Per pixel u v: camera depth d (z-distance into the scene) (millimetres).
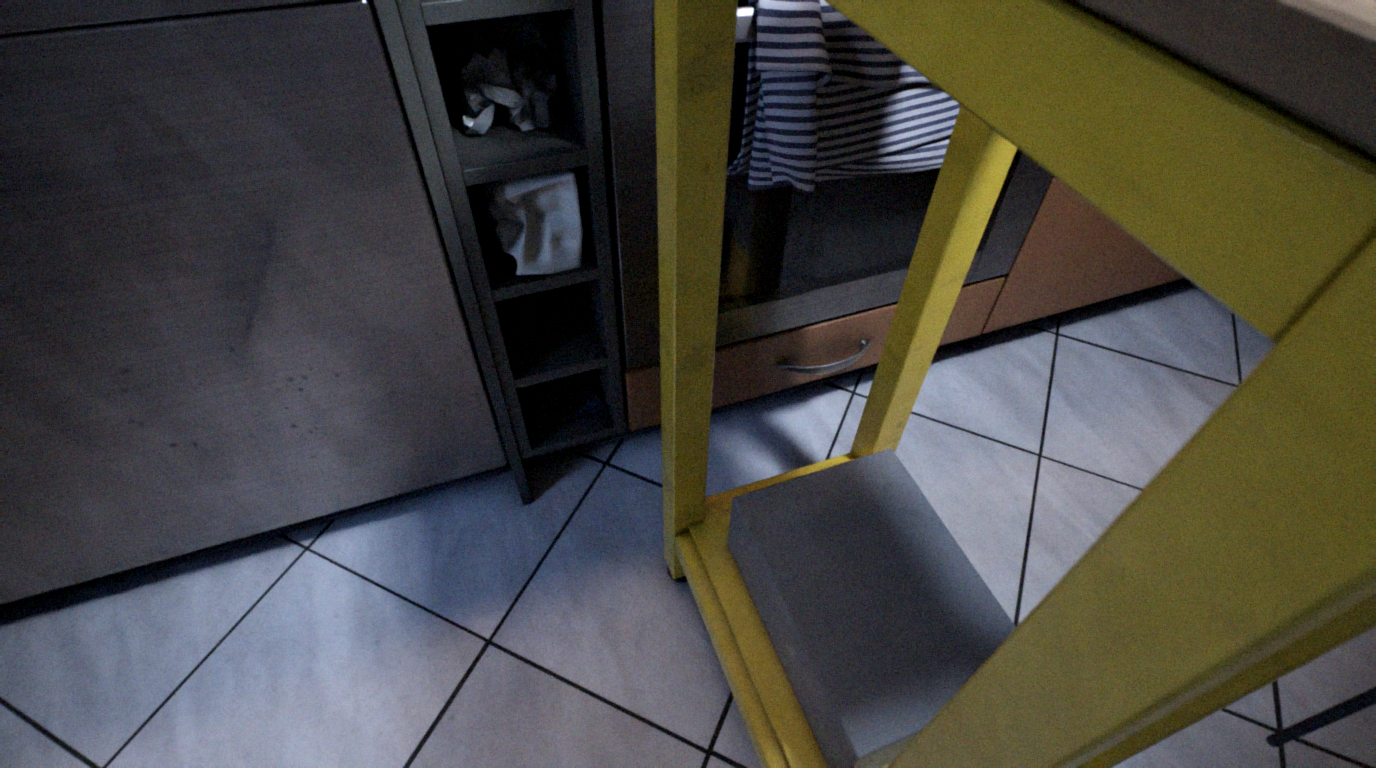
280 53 506
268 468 787
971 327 1103
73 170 512
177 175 539
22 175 503
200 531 820
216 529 827
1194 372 1226
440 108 578
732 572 790
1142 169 153
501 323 900
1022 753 251
